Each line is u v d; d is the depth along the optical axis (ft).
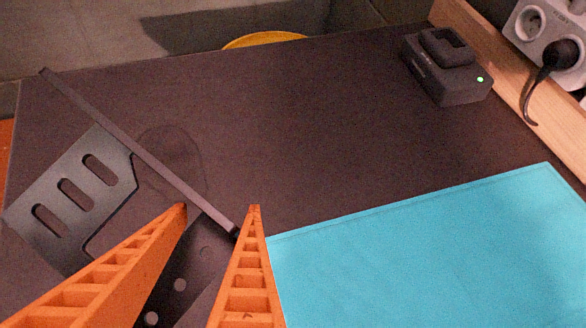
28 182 1.518
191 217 1.467
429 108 1.935
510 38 1.862
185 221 0.550
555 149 1.780
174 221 0.501
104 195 0.633
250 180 1.591
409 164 1.698
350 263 1.387
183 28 3.703
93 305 0.316
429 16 2.421
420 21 2.439
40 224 0.615
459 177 1.670
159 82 1.930
